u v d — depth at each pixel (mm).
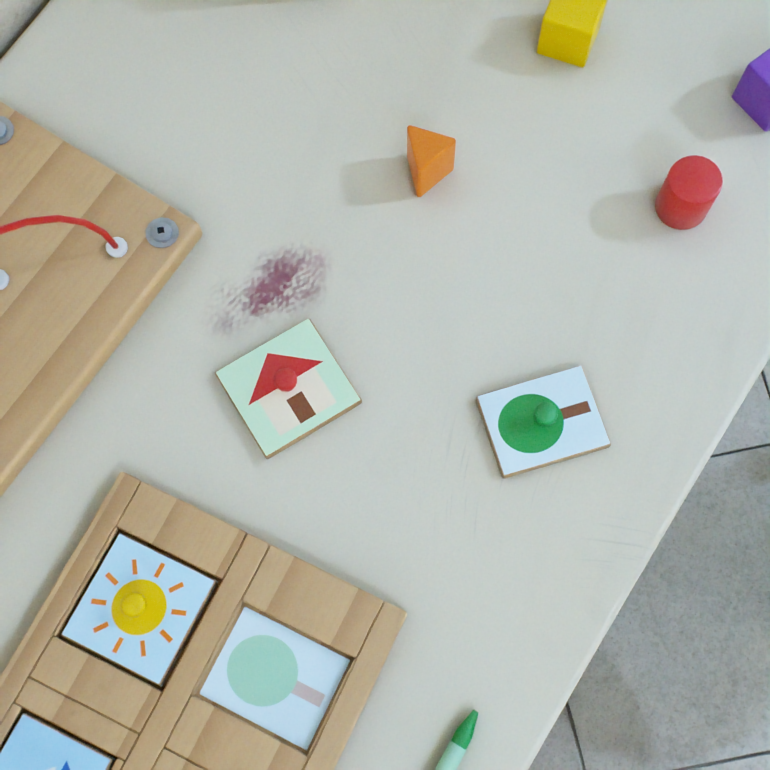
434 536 694
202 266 750
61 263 732
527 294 740
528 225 754
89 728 653
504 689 667
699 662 1155
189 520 688
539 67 789
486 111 780
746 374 721
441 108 781
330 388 716
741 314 733
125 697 658
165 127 781
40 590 689
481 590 684
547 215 756
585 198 759
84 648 673
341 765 656
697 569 1182
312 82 789
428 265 747
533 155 770
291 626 675
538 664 671
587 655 673
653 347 728
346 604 671
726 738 1134
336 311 739
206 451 712
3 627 683
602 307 736
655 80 784
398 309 738
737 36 793
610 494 700
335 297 742
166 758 648
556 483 702
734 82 783
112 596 675
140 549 683
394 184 765
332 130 778
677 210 728
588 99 781
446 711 664
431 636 676
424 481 704
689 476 702
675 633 1164
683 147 769
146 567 679
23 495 706
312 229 756
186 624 669
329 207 761
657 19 798
